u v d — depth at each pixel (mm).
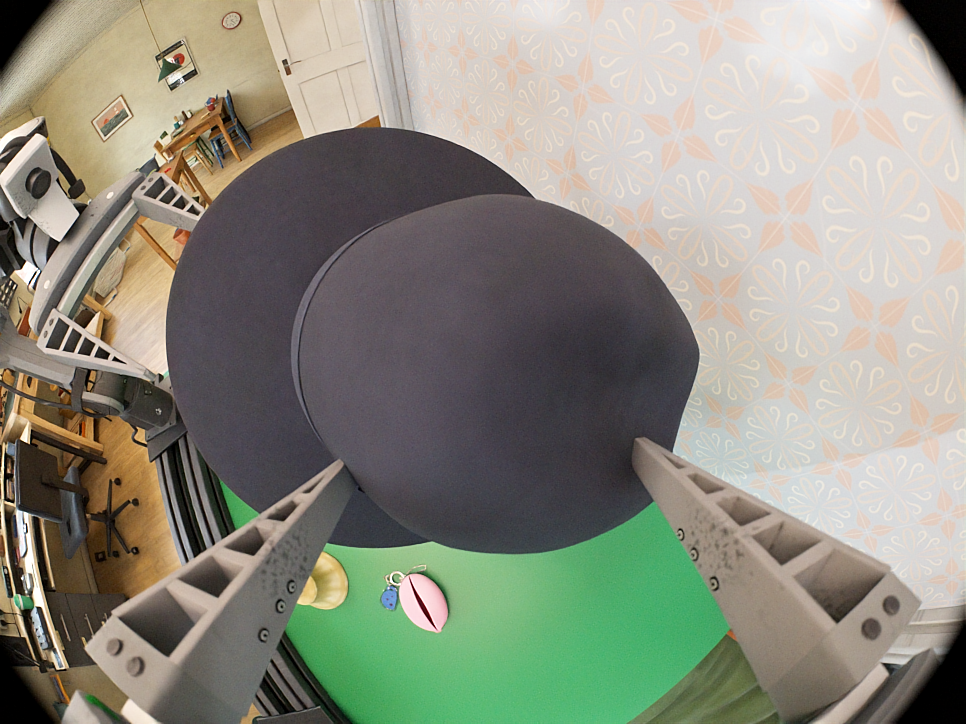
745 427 203
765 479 197
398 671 268
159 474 334
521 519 74
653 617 284
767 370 164
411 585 307
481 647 285
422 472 67
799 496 162
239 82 2547
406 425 66
